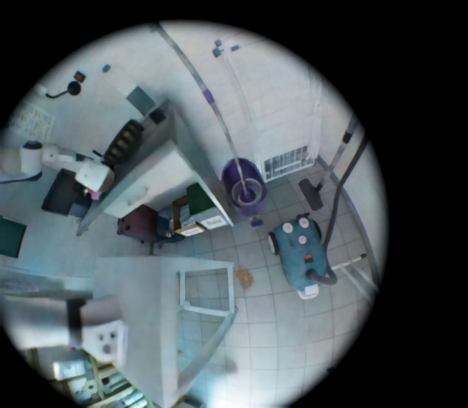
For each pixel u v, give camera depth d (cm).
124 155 34.5
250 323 66.4
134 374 18.1
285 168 80.4
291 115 47.8
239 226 93.3
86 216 63.0
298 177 72.5
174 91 43.1
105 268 38.8
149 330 20.0
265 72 28.9
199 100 48.2
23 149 21.1
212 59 27.8
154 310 20.8
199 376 67.0
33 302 13.2
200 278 99.8
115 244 106.8
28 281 40.5
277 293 63.5
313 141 50.0
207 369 67.0
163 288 21.4
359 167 26.5
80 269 73.9
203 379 64.1
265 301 66.3
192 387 64.3
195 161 45.8
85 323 18.9
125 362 20.8
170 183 42.6
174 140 28.1
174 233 106.5
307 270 44.0
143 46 20.5
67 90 24.6
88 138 57.5
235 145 76.0
